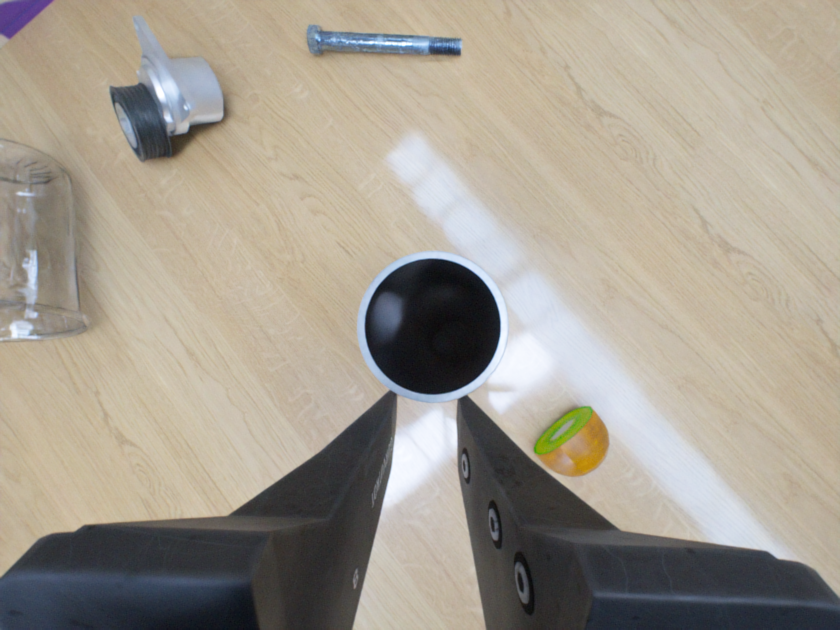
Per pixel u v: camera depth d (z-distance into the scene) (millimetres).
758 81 354
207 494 371
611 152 360
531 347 355
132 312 389
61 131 409
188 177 394
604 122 363
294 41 394
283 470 367
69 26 417
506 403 354
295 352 373
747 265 344
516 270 361
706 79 358
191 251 388
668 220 352
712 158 353
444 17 382
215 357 379
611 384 347
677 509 336
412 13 385
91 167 404
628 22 367
